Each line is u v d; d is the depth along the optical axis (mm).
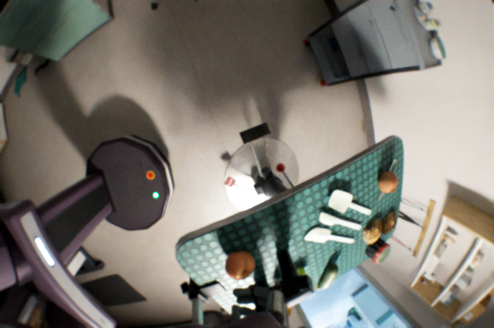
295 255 483
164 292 1396
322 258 525
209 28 868
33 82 504
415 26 327
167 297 1427
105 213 721
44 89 593
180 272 1354
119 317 1414
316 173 1362
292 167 1271
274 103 1121
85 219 542
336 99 1215
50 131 725
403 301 1065
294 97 1139
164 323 1582
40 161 739
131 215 859
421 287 807
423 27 336
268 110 1127
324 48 986
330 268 521
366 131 1362
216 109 1050
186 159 1097
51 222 325
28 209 130
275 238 441
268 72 1048
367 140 1396
